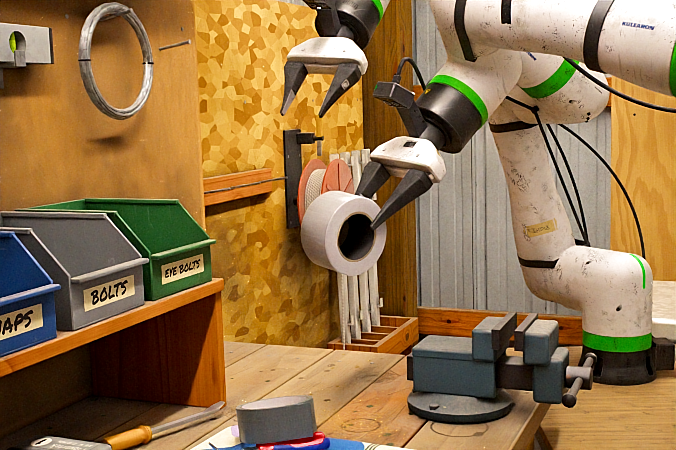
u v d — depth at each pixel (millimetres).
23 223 1288
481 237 3099
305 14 2558
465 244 3103
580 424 1632
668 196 2672
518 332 1296
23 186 1354
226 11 2157
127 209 1433
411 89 3038
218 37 2126
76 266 1265
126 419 1395
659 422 1630
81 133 1473
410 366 1402
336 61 1533
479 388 1347
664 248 2695
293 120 2502
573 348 2123
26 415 1371
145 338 1460
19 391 1356
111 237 1239
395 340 2791
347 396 1473
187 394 1444
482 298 3126
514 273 3054
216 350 1414
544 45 1250
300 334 2574
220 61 2137
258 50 2308
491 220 3060
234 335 2227
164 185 1694
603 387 1834
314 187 2408
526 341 1307
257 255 2327
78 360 1479
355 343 2780
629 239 2728
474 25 1294
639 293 1832
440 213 3122
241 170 2241
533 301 3043
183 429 1343
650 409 1698
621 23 1158
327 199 1310
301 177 2399
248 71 2262
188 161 1767
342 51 1526
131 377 1480
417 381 1382
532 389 1336
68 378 1457
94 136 1503
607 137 2888
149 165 1648
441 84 1384
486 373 1340
